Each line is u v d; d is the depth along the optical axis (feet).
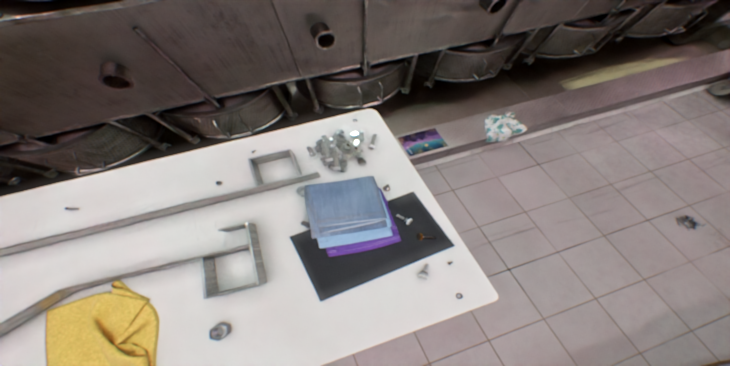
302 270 1.635
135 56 2.538
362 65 3.563
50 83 2.542
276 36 2.798
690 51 6.312
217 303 1.550
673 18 4.866
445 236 1.719
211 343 1.458
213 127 3.825
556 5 3.683
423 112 5.457
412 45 3.579
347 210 1.666
